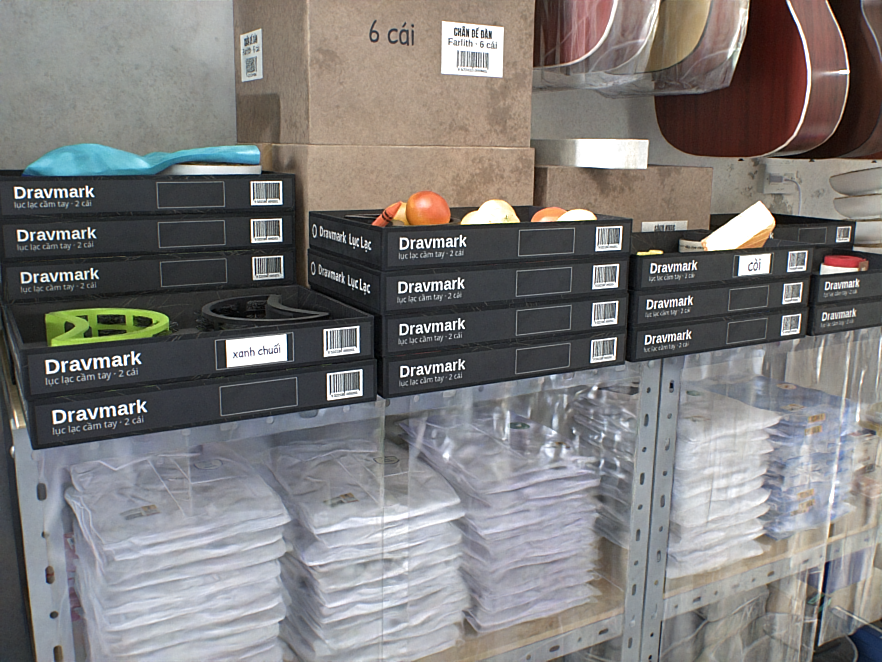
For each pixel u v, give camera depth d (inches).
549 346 44.99
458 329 42.09
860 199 86.54
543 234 43.47
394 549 47.78
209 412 36.47
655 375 53.98
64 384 33.35
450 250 40.99
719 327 51.20
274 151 51.83
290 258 47.77
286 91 49.40
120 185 42.64
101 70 54.77
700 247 58.45
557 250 44.09
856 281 57.08
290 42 48.16
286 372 37.89
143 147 56.97
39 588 37.60
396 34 48.39
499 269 42.50
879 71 62.97
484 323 42.77
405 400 45.29
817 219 75.31
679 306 49.19
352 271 42.28
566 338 45.47
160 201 43.75
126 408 34.69
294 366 38.13
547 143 60.09
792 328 54.60
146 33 55.68
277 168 51.63
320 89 46.76
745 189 86.11
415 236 39.92
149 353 34.79
